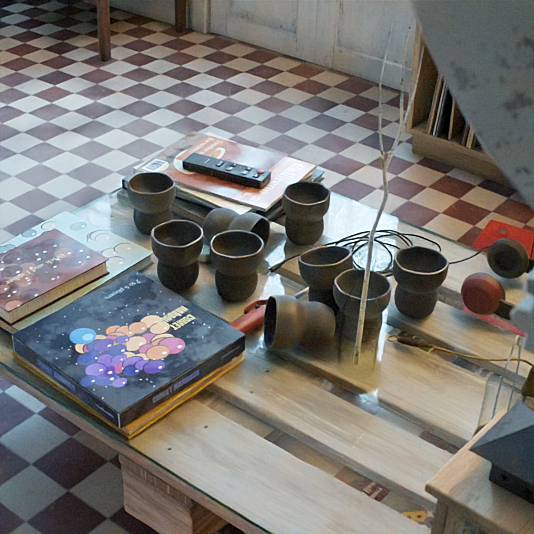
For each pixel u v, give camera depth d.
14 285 1.622
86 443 1.835
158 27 3.730
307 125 3.021
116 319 1.558
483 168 2.756
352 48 3.314
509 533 1.002
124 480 1.447
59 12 3.867
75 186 2.662
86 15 3.839
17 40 3.598
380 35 3.213
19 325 1.581
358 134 2.979
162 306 1.591
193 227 1.724
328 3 3.286
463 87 0.578
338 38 3.333
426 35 0.578
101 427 1.423
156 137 2.924
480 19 0.551
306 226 1.825
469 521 1.056
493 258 1.766
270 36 3.506
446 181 2.745
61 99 3.145
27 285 1.623
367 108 3.143
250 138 2.934
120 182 2.686
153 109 3.091
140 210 1.835
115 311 1.576
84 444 1.833
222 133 2.958
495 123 0.574
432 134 2.766
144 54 3.489
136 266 1.755
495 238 2.473
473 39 0.559
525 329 0.623
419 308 1.650
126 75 3.322
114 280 1.718
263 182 1.913
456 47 0.569
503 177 2.727
